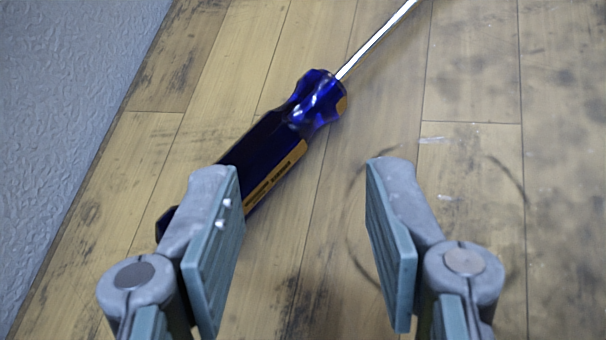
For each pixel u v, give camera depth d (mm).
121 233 196
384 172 111
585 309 137
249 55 235
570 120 170
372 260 162
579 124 169
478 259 78
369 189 120
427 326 83
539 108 176
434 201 167
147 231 194
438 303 74
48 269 196
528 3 206
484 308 75
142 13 271
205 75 236
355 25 227
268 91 218
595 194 154
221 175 115
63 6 214
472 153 174
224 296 102
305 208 180
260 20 248
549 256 147
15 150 195
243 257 175
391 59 209
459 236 158
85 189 216
